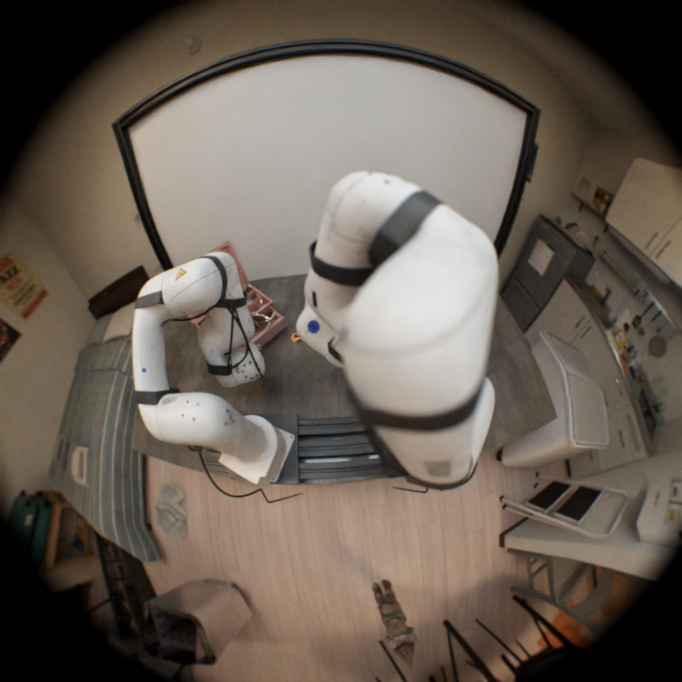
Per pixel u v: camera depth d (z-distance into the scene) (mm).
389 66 168
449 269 87
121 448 646
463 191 582
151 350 229
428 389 79
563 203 832
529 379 590
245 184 521
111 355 854
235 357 421
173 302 227
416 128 388
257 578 574
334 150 471
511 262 1541
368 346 85
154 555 358
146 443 429
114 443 596
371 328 84
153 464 906
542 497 585
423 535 801
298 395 575
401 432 103
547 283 1129
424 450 108
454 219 119
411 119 359
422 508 907
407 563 691
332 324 254
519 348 671
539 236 1064
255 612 359
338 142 446
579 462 677
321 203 637
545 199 887
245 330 388
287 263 838
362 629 335
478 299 85
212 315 345
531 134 229
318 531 838
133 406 899
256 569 621
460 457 111
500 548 614
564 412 548
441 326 75
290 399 568
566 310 979
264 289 839
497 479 945
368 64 167
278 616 372
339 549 771
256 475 343
